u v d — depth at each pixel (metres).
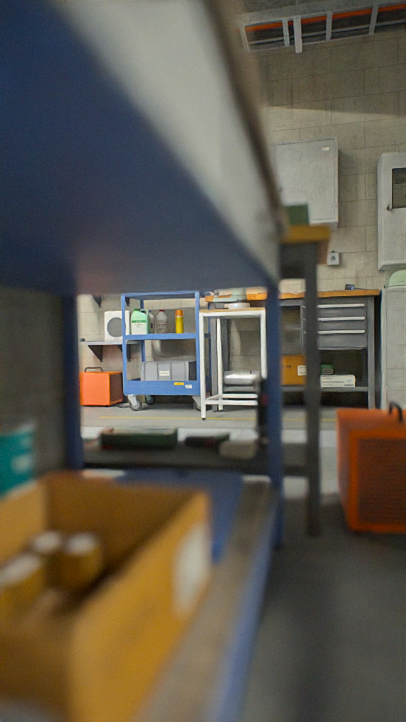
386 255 3.721
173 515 0.701
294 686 0.756
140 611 0.463
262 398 1.541
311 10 2.897
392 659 0.815
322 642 0.865
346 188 4.038
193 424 3.228
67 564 0.684
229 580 0.729
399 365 3.452
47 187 0.407
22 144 0.319
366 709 0.706
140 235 0.592
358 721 0.684
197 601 0.639
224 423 3.243
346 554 1.219
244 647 0.611
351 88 4.001
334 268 4.080
